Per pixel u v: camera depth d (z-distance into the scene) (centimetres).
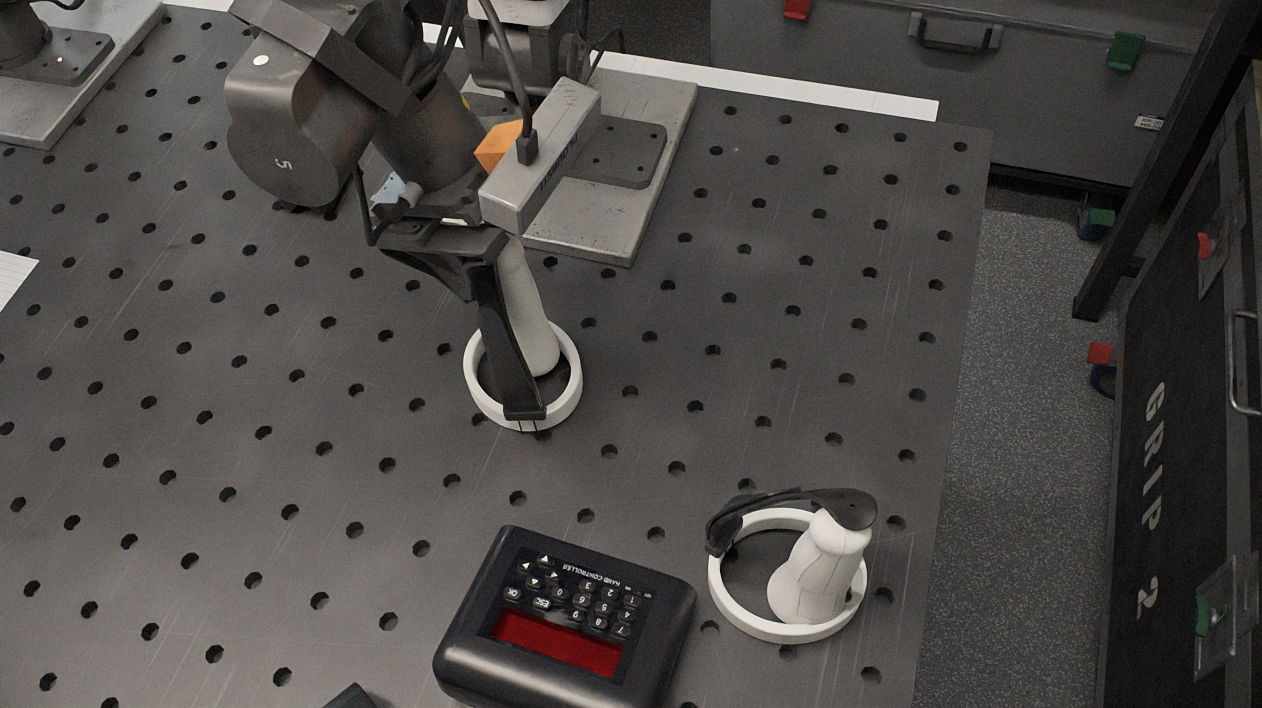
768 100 88.7
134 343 77.8
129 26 99.1
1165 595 105.9
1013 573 144.6
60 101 93.1
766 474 67.6
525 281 66.1
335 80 46.3
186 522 68.5
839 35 158.1
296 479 69.8
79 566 67.1
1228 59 121.3
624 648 57.7
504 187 49.1
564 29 73.2
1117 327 152.1
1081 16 142.1
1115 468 136.3
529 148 48.7
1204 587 94.5
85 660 63.2
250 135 45.4
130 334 78.9
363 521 67.6
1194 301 118.7
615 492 67.6
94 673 62.7
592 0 227.9
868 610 61.8
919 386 70.8
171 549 67.4
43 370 77.1
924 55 156.2
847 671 59.8
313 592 65.0
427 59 51.8
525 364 65.0
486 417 72.2
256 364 75.8
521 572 61.1
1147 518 118.1
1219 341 107.0
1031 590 143.0
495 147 51.8
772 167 84.0
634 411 71.1
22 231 85.7
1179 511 107.7
